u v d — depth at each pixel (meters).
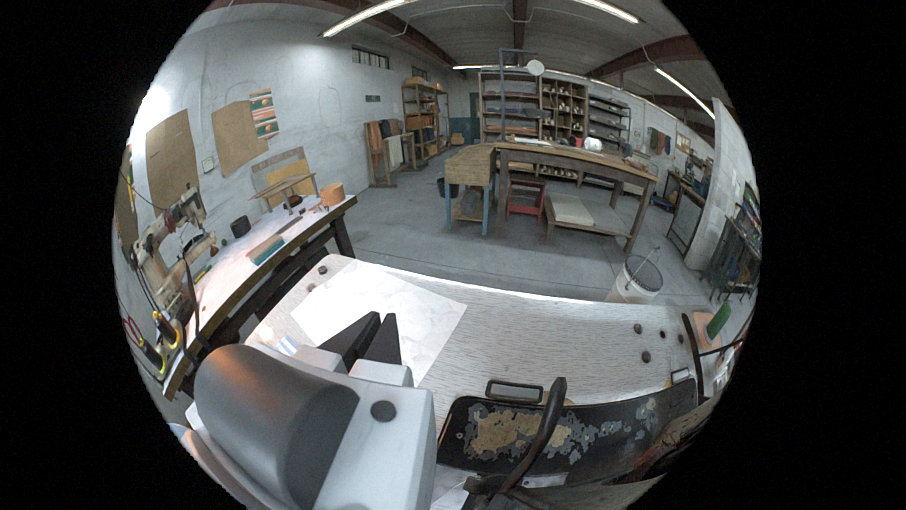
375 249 1.845
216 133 0.869
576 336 0.255
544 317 0.300
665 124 1.710
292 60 1.333
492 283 1.398
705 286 0.671
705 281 0.713
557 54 2.760
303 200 0.931
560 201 1.892
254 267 0.459
